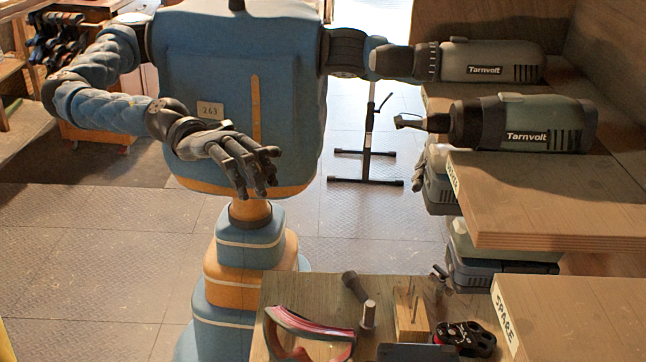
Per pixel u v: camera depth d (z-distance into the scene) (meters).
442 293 1.051
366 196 3.044
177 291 2.364
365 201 3.001
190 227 2.754
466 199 0.486
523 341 0.347
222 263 1.618
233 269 1.602
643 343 0.348
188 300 2.320
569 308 0.373
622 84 0.661
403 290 1.017
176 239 2.669
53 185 3.045
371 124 3.025
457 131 0.557
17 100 3.910
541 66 0.712
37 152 3.353
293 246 1.702
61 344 2.100
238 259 1.595
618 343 0.348
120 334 2.151
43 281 2.392
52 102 1.030
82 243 2.621
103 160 3.295
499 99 0.559
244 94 1.286
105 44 1.190
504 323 0.375
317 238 2.709
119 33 1.239
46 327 2.170
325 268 2.520
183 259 2.545
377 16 6.242
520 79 0.715
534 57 0.707
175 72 1.279
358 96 4.244
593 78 0.733
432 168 0.794
